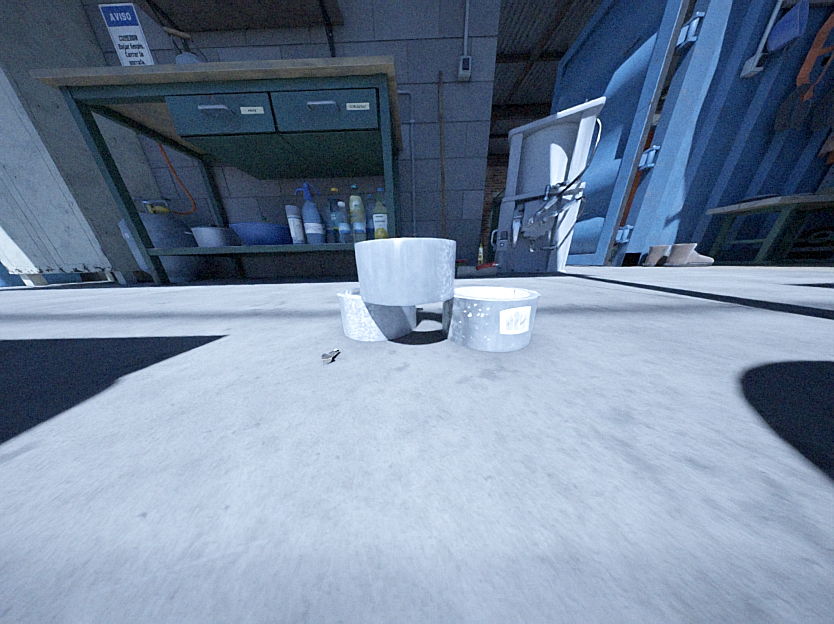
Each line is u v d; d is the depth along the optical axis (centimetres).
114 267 108.8
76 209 98.0
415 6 100.1
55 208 97.9
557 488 6.8
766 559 5.0
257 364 15.9
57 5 93.0
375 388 12.5
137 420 10.3
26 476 7.6
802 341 17.2
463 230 137.0
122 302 48.5
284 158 95.8
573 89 179.6
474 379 13.1
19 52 83.7
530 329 17.5
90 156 101.5
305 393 12.2
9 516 6.4
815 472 7.0
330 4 94.1
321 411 10.6
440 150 121.1
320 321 27.6
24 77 84.6
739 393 11.1
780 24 103.3
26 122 86.1
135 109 84.2
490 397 11.4
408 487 6.9
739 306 29.2
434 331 22.4
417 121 116.3
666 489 6.6
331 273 147.8
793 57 109.7
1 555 5.5
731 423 9.1
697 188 131.9
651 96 121.2
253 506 6.5
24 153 90.0
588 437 8.6
